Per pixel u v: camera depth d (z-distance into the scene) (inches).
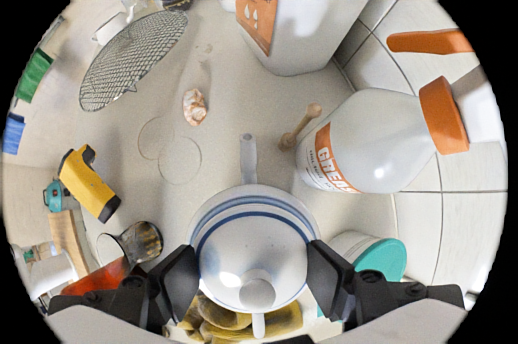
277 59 6.81
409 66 3.58
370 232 8.12
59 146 23.11
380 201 8.25
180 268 2.40
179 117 8.05
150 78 8.13
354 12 3.10
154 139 7.93
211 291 3.03
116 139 7.82
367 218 8.15
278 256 2.97
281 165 8.11
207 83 8.22
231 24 8.61
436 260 3.93
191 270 2.87
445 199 3.74
